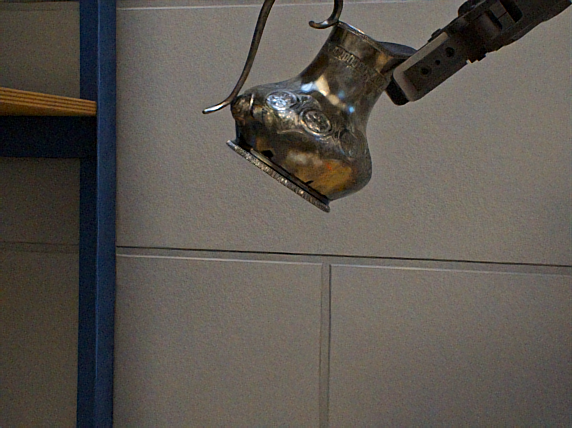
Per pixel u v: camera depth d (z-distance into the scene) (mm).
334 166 523
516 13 541
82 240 885
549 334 783
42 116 886
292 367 843
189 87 859
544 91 777
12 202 912
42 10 895
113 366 883
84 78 878
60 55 892
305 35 828
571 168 774
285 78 835
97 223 845
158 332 877
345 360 830
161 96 867
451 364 806
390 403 821
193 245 864
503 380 795
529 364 789
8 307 917
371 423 826
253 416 855
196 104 858
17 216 911
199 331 866
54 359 906
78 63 887
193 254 864
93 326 885
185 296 868
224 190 854
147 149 872
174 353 873
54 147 884
